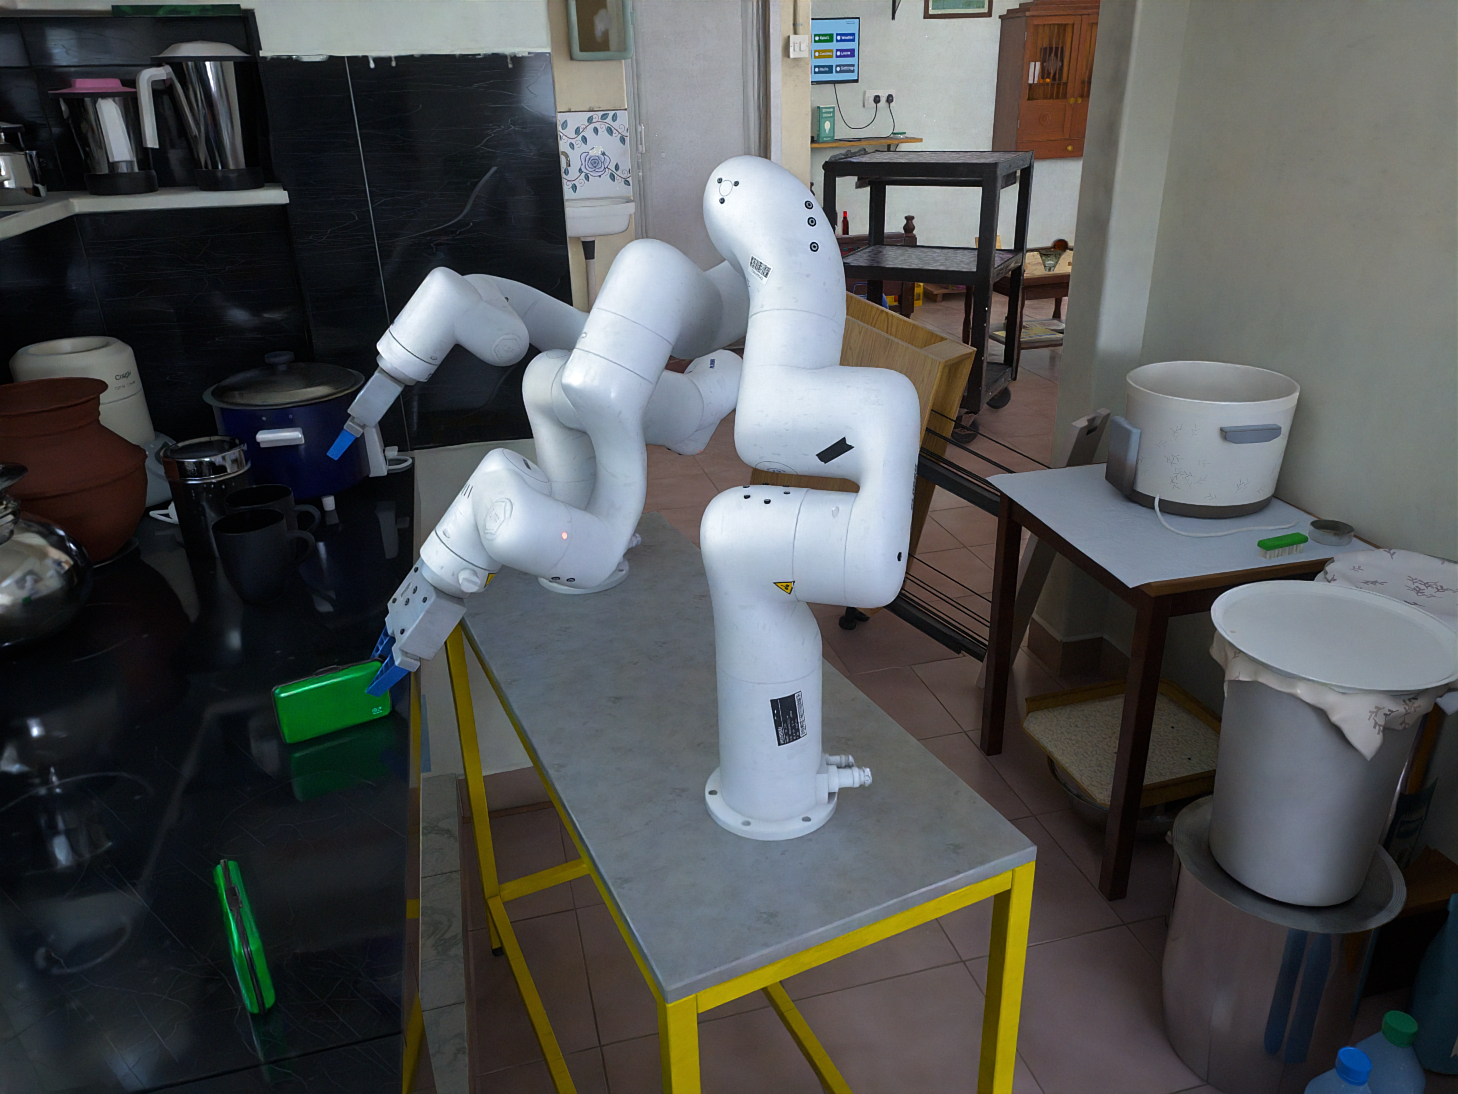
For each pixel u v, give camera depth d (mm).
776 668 904
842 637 2837
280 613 1341
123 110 1595
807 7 4696
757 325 909
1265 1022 1476
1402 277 1681
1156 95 2115
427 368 1354
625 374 969
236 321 1845
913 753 1074
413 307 1322
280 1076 718
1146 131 2139
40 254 1735
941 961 1806
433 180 1718
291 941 829
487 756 2158
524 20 1666
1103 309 2274
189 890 886
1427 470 1681
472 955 1849
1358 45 1709
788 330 892
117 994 788
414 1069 799
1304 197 1848
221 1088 712
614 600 1406
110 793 1011
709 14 4663
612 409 974
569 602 1404
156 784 1021
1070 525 1870
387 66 1641
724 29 4702
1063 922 1880
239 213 1783
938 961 1806
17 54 1629
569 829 1028
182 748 1075
